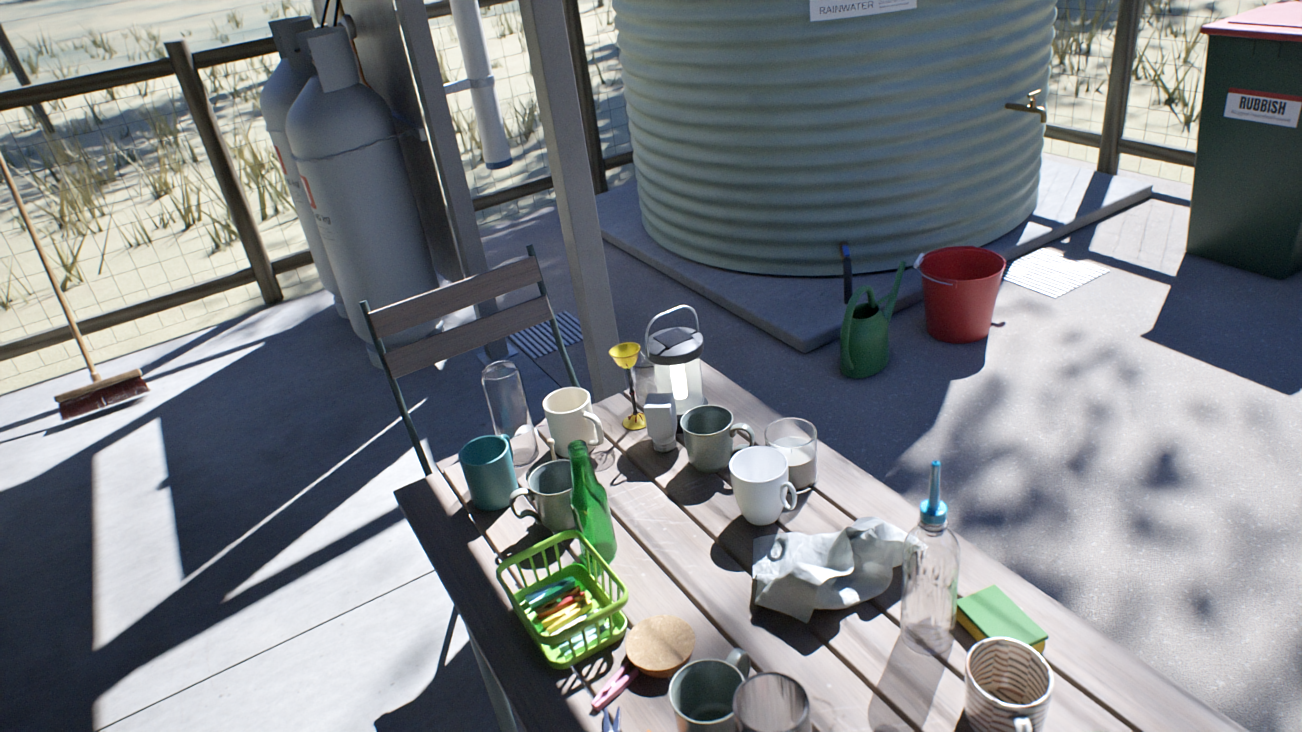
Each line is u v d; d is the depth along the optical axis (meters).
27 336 3.713
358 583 2.371
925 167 3.233
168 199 6.122
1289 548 2.047
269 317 4.025
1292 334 2.809
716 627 1.137
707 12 3.113
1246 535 2.099
